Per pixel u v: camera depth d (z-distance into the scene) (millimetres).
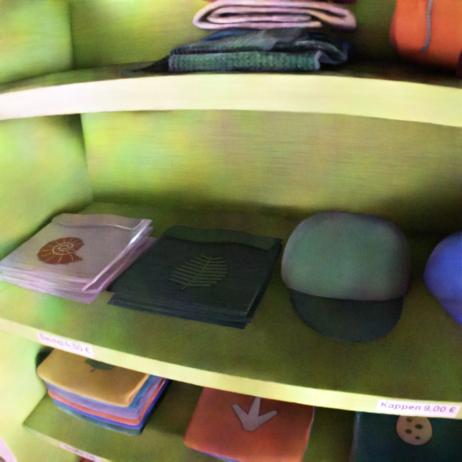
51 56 623
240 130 668
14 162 584
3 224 576
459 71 297
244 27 460
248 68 274
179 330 453
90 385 610
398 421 572
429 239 625
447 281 455
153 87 276
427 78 276
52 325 461
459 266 441
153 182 761
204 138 692
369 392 355
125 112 710
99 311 487
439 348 398
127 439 614
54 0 594
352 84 238
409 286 509
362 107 243
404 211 647
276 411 637
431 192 618
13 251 571
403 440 538
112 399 579
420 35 395
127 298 493
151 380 642
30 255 560
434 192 616
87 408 623
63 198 723
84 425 636
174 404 687
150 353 419
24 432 633
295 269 492
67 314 481
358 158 631
